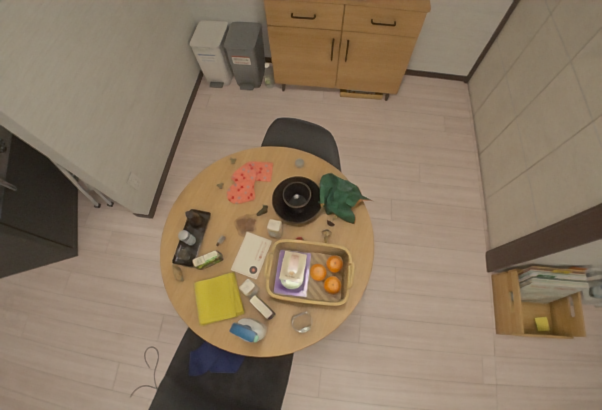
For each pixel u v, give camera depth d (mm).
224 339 942
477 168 1990
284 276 997
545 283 1373
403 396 1468
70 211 1814
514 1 1643
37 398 1452
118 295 1682
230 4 1949
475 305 1640
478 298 1655
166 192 1944
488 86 1954
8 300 1662
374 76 1955
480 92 2061
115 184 1489
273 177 1173
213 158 2042
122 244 1805
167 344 1578
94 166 1326
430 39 2009
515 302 1451
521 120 1566
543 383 1466
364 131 2117
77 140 1207
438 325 1603
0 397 1444
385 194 1921
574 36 1199
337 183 1080
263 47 2192
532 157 1452
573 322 1429
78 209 1902
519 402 1435
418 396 1466
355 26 1629
